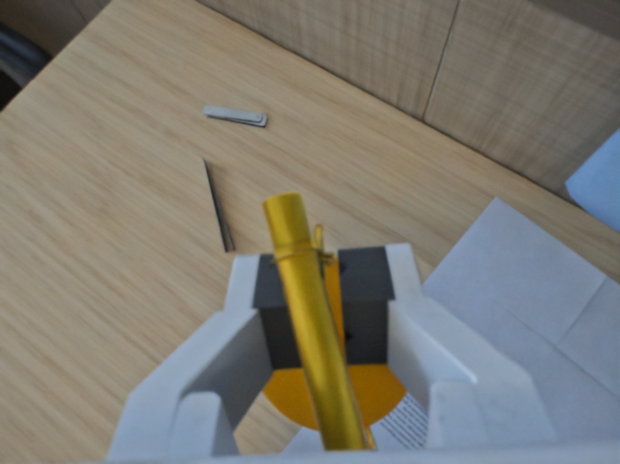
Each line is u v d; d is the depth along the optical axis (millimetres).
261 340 83
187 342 74
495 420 58
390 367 88
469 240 379
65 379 361
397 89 405
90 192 413
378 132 416
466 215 386
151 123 433
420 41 339
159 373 69
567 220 380
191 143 424
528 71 303
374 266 86
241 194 404
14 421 352
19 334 374
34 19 952
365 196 397
